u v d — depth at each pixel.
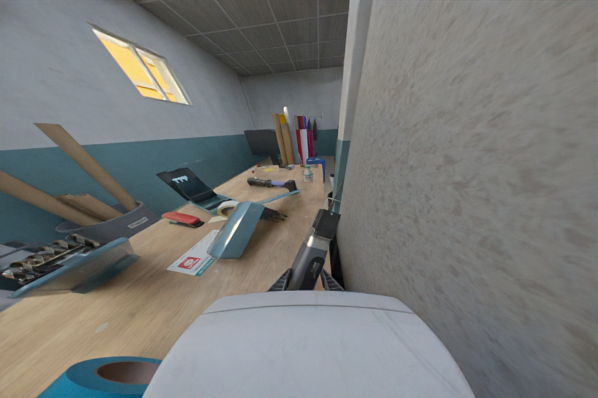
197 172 2.093
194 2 1.433
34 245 0.869
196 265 0.312
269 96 3.615
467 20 0.053
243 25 1.774
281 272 0.287
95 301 0.253
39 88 0.914
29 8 0.884
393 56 0.106
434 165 0.069
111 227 0.983
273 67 2.982
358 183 0.204
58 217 0.976
